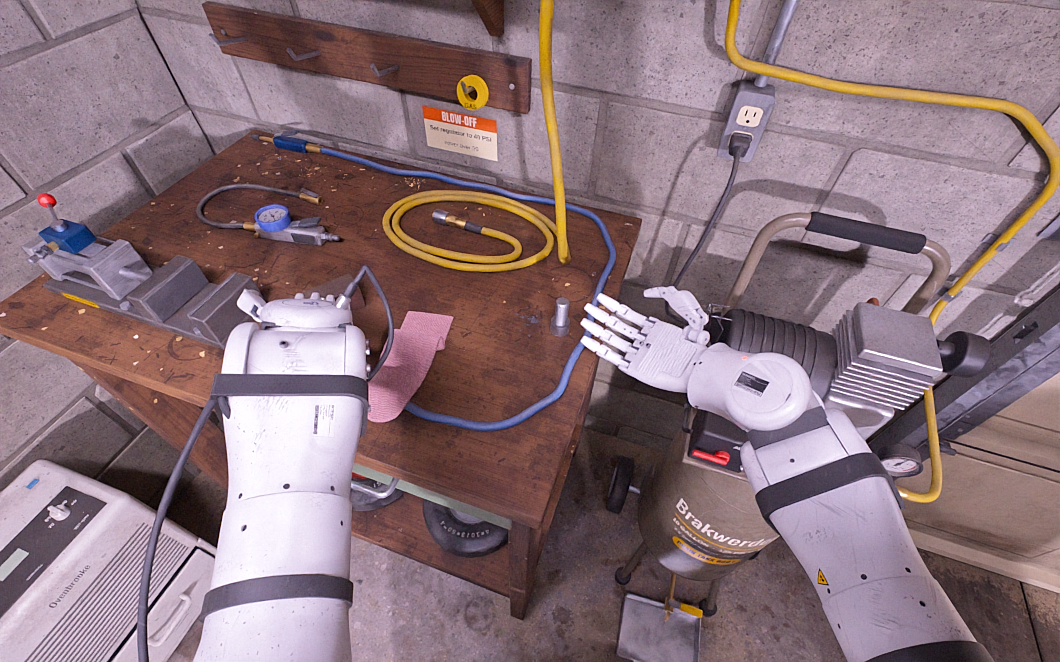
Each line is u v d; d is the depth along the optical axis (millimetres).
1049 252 784
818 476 395
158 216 919
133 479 1314
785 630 1310
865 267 907
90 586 938
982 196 757
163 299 722
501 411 674
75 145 978
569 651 1264
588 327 636
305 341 374
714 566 1084
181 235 887
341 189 993
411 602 1324
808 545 383
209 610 271
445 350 739
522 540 766
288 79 1027
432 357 723
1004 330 913
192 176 1005
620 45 769
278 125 1135
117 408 1216
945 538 1422
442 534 1151
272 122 1131
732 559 1038
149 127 1108
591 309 639
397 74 911
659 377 566
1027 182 724
